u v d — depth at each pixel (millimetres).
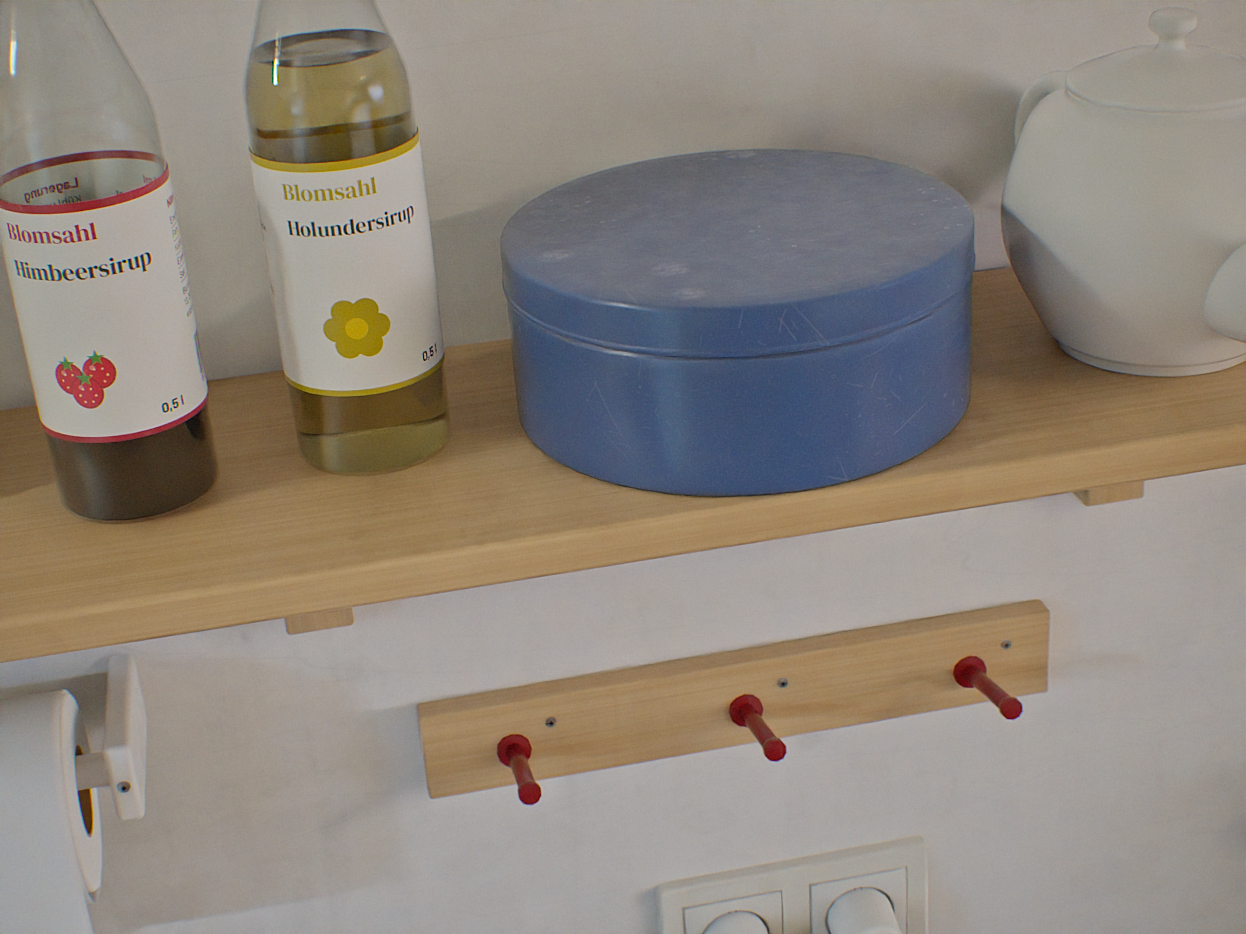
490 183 877
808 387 728
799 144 899
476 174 874
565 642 986
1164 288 776
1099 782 1094
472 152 870
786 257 751
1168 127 770
